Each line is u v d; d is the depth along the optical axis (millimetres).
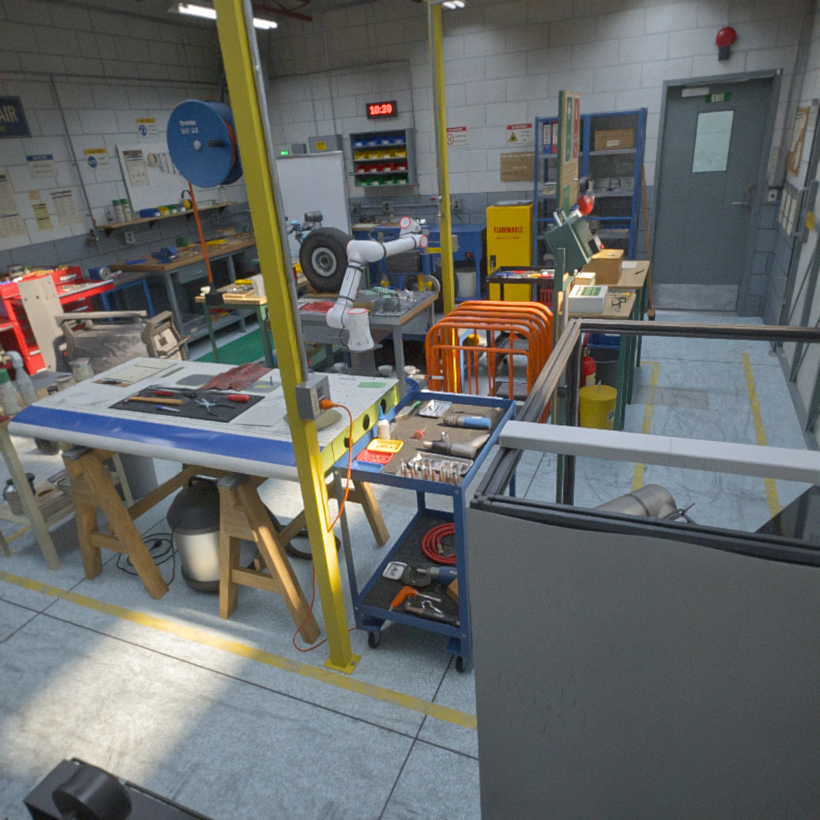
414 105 6059
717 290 5787
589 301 3166
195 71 6355
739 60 4915
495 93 5724
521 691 618
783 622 469
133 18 5604
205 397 2529
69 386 2879
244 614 2549
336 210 6158
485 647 616
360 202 6718
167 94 6052
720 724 538
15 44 4669
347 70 6173
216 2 1379
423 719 2028
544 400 777
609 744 598
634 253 5638
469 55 5676
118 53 5497
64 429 2441
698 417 3882
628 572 508
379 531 2887
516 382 4549
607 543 502
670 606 510
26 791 1900
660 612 516
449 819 1727
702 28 4924
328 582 2071
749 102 5095
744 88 5069
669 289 5950
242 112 1467
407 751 1927
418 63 5880
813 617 459
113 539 2652
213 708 2131
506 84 5657
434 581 2351
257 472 2063
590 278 3406
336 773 1878
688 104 5266
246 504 2168
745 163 5283
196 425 2304
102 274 5018
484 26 5528
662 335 988
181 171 1623
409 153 6131
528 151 5809
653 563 498
